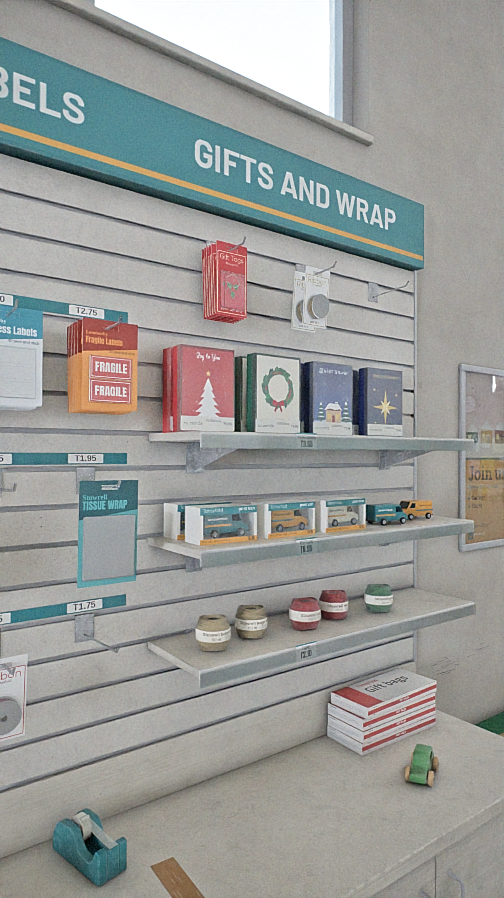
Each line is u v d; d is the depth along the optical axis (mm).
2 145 1115
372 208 1708
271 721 1519
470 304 2078
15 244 1150
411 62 1894
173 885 1061
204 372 1297
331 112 1838
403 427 1832
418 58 1915
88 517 1108
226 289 1343
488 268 2146
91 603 1236
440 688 1966
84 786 1226
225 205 1405
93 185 1245
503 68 2211
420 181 1918
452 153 2021
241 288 1370
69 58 1235
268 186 1482
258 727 1494
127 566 1155
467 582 2059
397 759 1501
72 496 1215
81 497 1105
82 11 1234
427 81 1942
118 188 1278
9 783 1139
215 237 1425
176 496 1358
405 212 1795
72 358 1144
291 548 1271
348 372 1559
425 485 1925
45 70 1155
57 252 1199
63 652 1202
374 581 1751
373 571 1748
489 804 1310
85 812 1166
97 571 1119
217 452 1305
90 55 1262
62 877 1080
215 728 1418
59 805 1195
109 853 1069
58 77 1170
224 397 1325
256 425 1368
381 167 1807
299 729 1575
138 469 1314
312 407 1489
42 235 1181
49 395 1189
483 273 2127
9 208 1144
